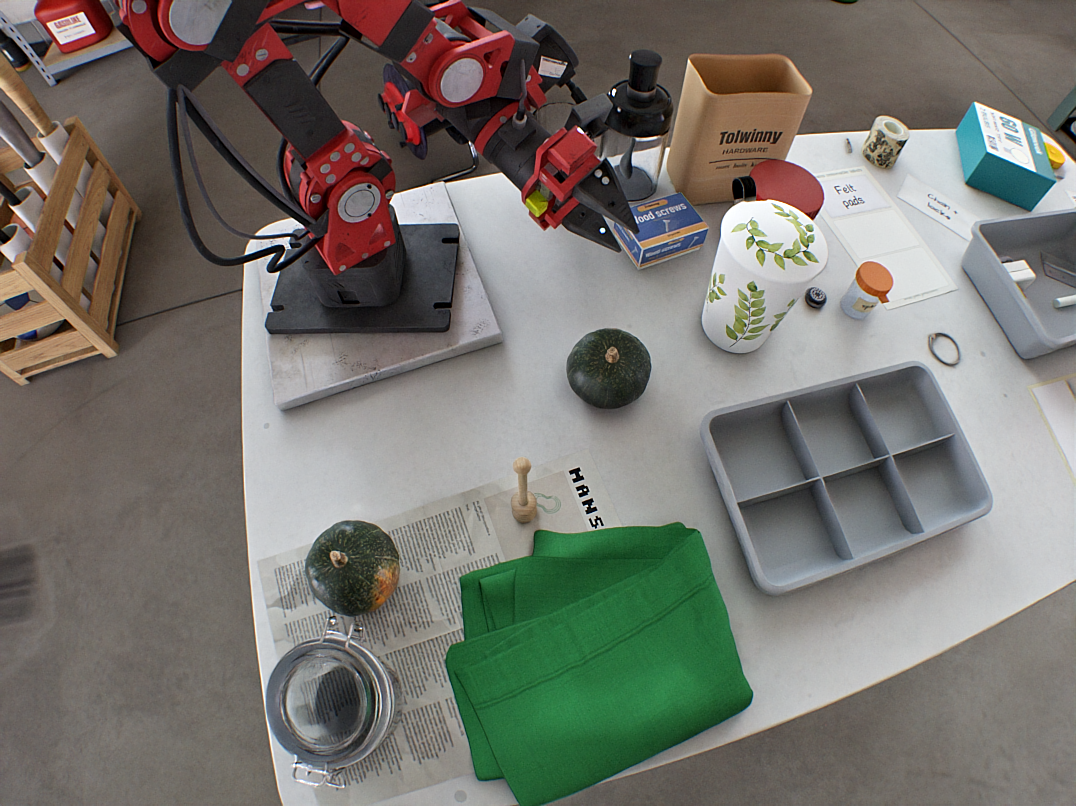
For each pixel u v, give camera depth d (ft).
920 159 2.287
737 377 1.782
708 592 1.387
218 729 3.383
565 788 1.247
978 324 1.888
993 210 2.167
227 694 3.491
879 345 1.839
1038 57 7.315
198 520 4.025
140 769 3.219
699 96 1.733
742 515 1.577
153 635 3.638
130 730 3.331
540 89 1.550
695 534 1.455
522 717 1.309
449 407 1.737
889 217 2.106
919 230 2.085
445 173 5.556
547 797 1.243
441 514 1.593
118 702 3.409
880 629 1.440
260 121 6.049
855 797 3.188
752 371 1.792
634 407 1.737
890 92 6.435
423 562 1.535
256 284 1.948
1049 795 3.092
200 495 4.111
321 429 1.705
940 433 1.655
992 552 1.521
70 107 6.562
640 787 3.286
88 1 6.315
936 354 1.816
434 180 5.422
